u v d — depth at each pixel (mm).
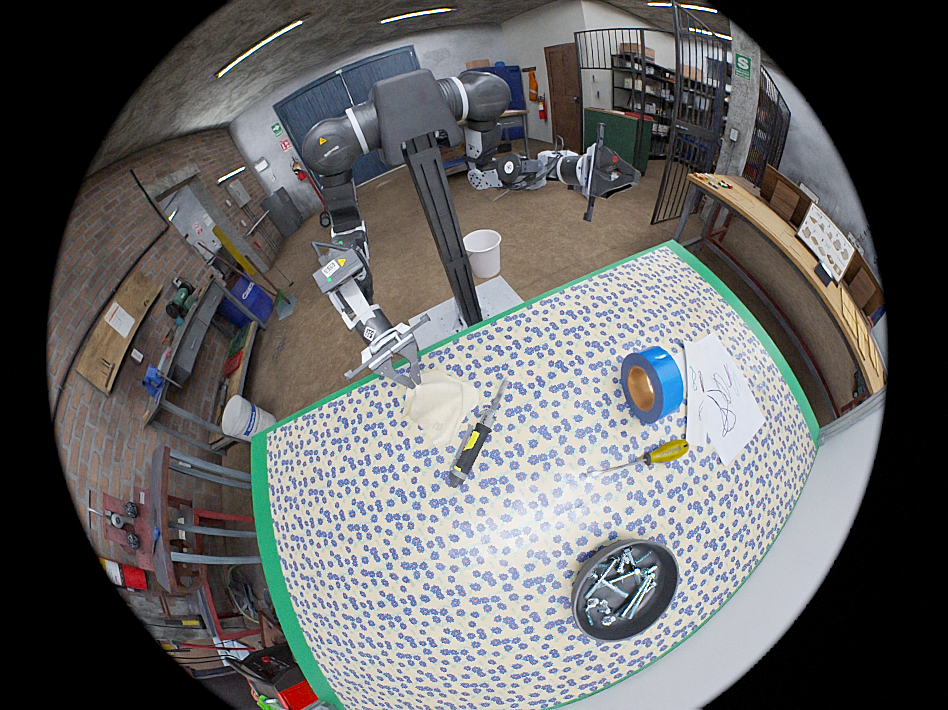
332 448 484
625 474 339
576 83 2054
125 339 560
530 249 1772
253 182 2809
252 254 2781
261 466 491
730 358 368
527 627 230
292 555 349
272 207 3223
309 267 2580
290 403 1495
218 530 661
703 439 315
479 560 319
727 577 140
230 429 1145
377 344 368
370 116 251
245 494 1144
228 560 504
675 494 287
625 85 1687
